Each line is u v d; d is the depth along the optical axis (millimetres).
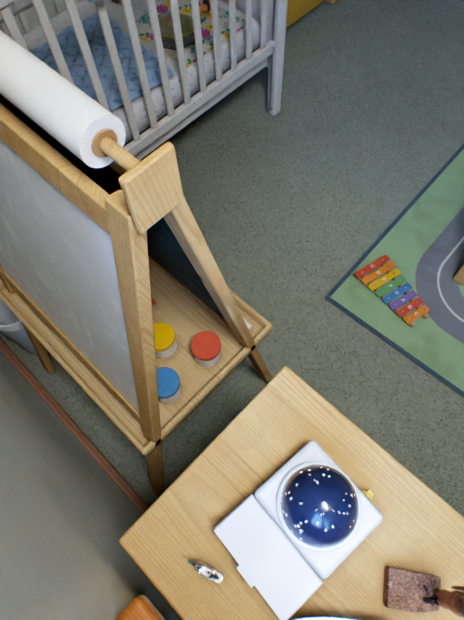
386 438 1419
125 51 1647
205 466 675
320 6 2401
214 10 1453
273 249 1745
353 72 2166
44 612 364
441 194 1822
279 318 1615
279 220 1804
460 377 1490
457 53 2195
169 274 1093
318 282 1673
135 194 421
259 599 598
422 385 1488
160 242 801
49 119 454
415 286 1645
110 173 630
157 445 1001
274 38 1756
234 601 598
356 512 570
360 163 1916
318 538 556
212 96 1685
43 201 623
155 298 1162
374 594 596
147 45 1684
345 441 683
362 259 1703
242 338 985
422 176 1872
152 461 1106
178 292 1167
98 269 621
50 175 539
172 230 582
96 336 835
